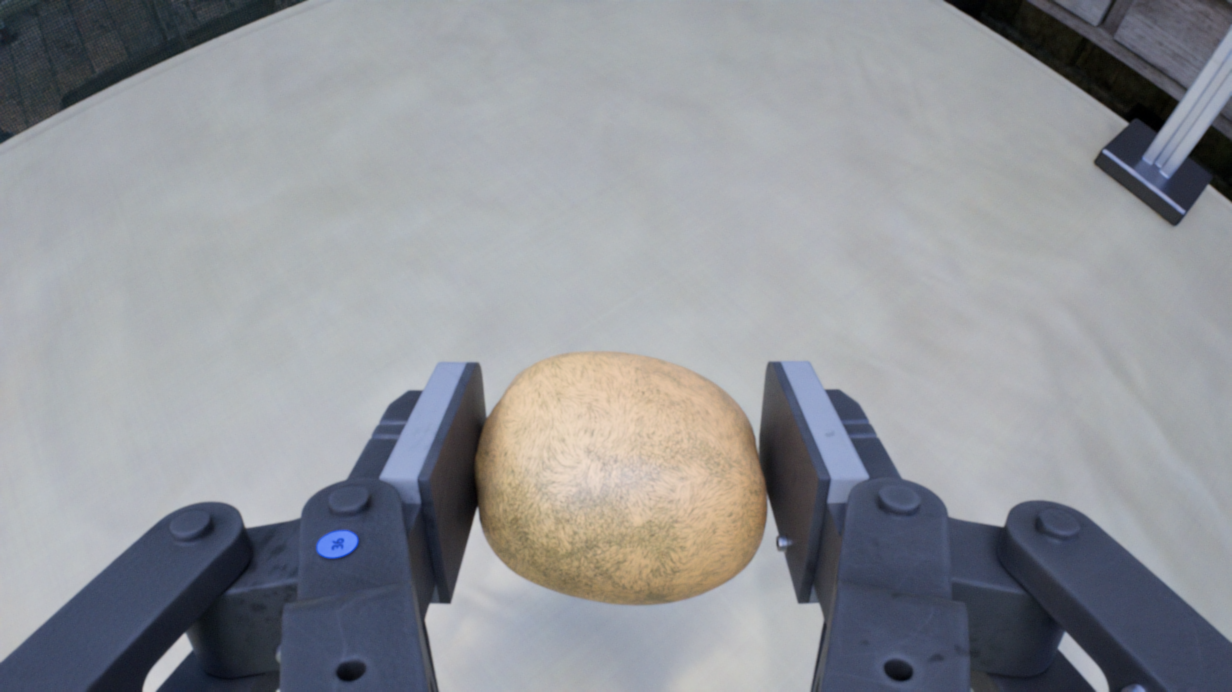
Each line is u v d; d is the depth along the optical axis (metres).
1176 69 0.686
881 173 0.350
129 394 0.256
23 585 0.210
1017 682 0.079
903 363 0.285
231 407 0.257
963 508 0.250
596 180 0.334
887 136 0.368
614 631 0.221
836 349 0.287
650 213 0.324
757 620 0.225
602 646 0.218
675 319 0.291
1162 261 0.331
